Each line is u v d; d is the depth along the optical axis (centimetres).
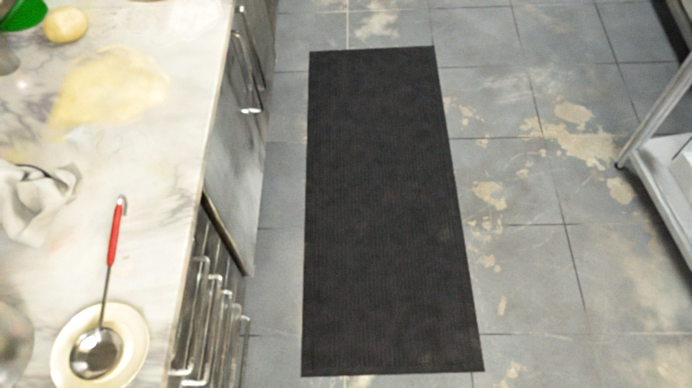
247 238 161.3
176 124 109.8
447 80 230.4
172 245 94.7
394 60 237.9
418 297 177.9
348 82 231.7
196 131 108.5
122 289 90.5
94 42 124.5
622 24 244.0
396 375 165.1
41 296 90.5
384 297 178.3
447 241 188.5
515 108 220.3
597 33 241.7
